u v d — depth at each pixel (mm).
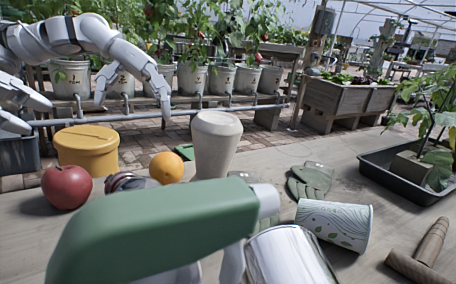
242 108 2938
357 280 399
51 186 403
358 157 694
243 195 126
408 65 6302
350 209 431
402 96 692
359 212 424
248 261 296
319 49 3180
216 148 381
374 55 4974
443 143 840
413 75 14346
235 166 649
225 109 2816
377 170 668
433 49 6477
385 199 620
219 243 127
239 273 153
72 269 99
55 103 1995
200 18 2639
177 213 111
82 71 2027
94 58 2054
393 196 638
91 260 101
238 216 124
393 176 631
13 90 384
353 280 398
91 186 443
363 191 637
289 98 4832
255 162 683
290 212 521
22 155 1875
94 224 102
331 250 446
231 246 139
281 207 531
